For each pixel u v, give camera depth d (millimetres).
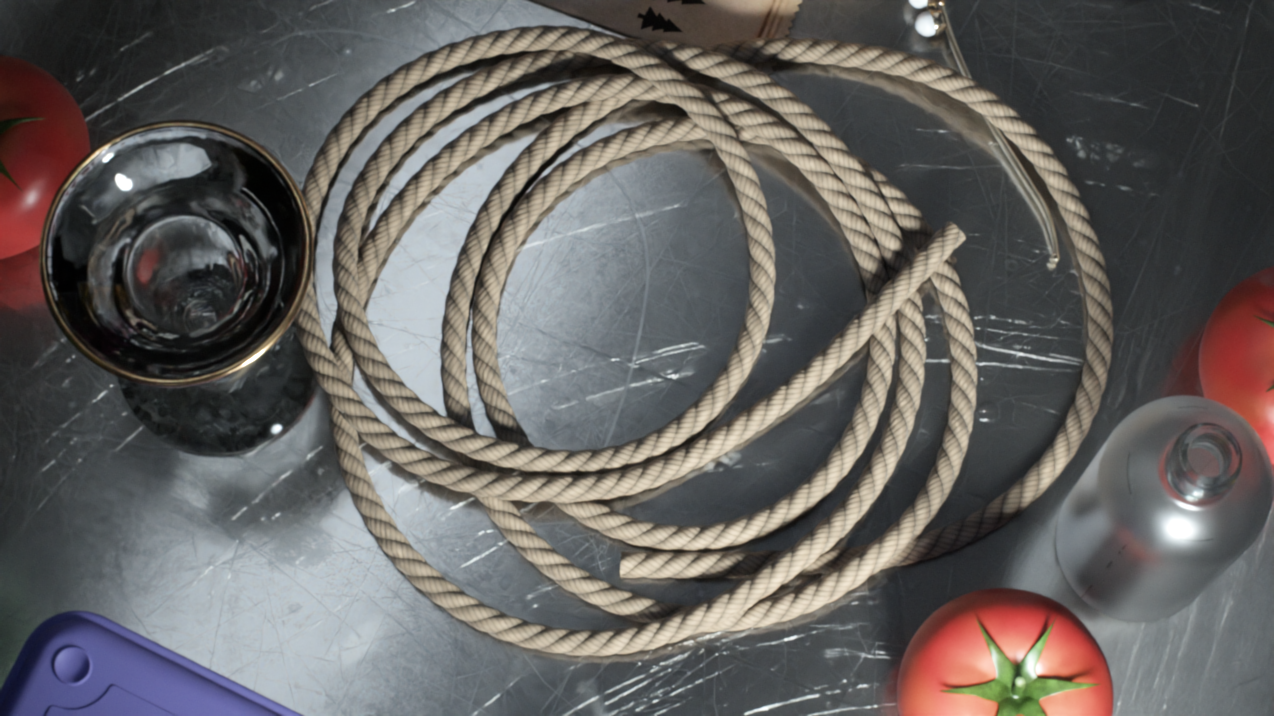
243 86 940
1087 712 855
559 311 924
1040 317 926
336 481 910
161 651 848
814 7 949
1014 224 933
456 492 910
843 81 943
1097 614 904
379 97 931
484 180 934
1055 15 950
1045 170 927
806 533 909
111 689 839
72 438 912
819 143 923
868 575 893
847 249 930
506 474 912
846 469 908
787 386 911
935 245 916
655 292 926
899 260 921
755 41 937
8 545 904
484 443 898
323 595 902
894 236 922
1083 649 861
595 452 903
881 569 907
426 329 922
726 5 946
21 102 890
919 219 926
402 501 909
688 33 944
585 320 924
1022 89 944
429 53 936
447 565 905
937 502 900
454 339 913
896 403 913
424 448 913
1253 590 907
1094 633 903
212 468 910
